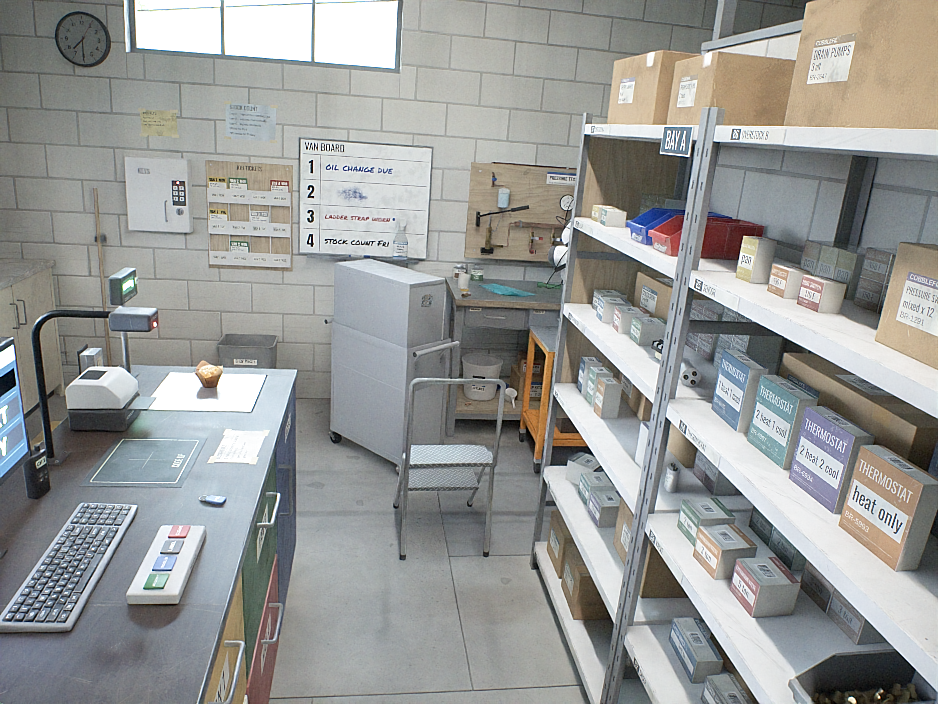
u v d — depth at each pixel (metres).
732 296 1.441
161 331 4.439
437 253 4.534
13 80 3.864
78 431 2.027
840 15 1.206
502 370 4.859
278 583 2.299
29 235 4.140
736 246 1.870
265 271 4.413
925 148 0.937
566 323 2.752
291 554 2.703
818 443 1.297
